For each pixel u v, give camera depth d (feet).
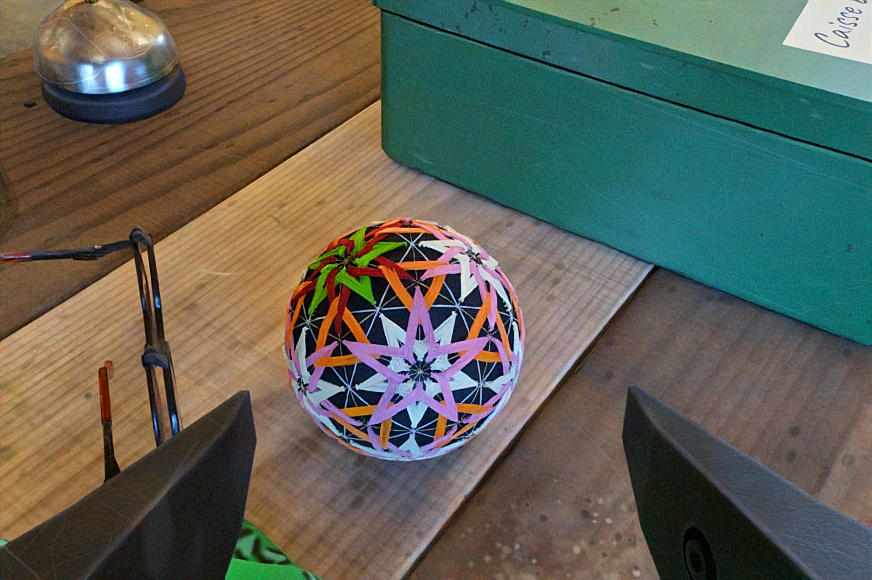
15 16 8.205
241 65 1.700
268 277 1.239
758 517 0.284
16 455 0.998
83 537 0.282
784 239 1.104
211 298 1.202
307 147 1.496
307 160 1.464
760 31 1.066
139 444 1.013
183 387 1.080
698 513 0.322
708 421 1.061
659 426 0.357
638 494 0.388
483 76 1.217
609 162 1.183
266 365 1.111
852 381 1.117
